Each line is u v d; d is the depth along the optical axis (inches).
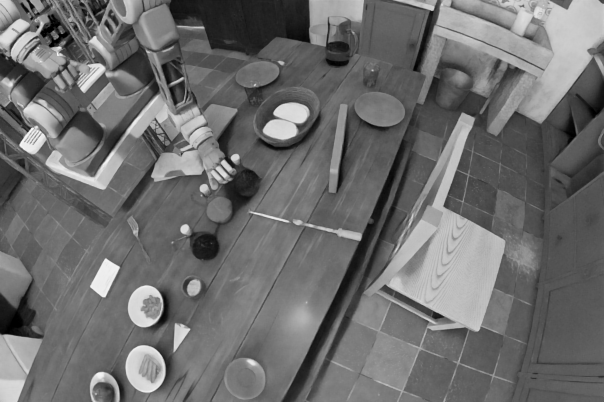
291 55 46.87
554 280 48.64
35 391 21.81
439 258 41.05
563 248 49.34
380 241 62.00
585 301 36.75
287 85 42.72
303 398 33.52
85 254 61.87
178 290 28.54
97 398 20.87
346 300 39.52
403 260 31.10
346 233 30.09
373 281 47.03
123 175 72.90
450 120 78.65
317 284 28.68
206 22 87.96
